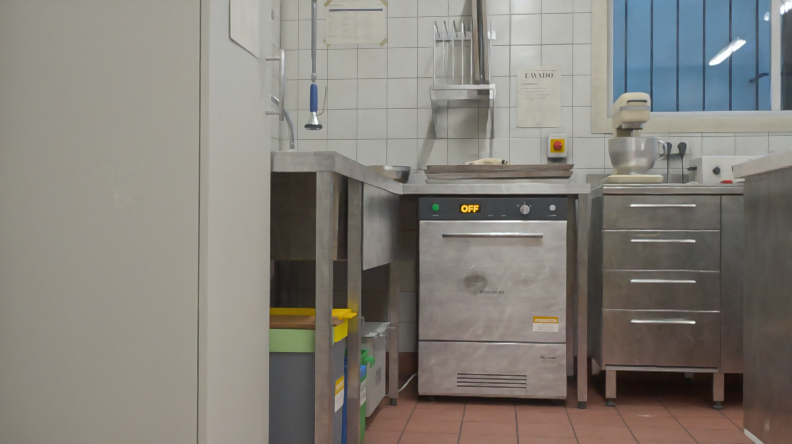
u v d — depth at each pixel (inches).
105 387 64.74
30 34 65.77
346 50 166.57
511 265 135.39
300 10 167.78
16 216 65.76
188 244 64.05
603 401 139.99
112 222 64.80
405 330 164.62
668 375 158.21
